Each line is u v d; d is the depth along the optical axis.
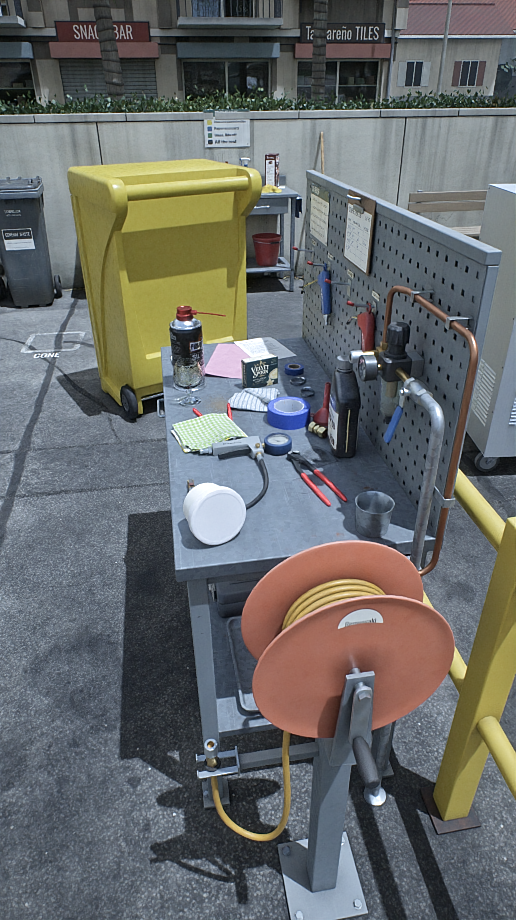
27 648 2.029
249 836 1.213
